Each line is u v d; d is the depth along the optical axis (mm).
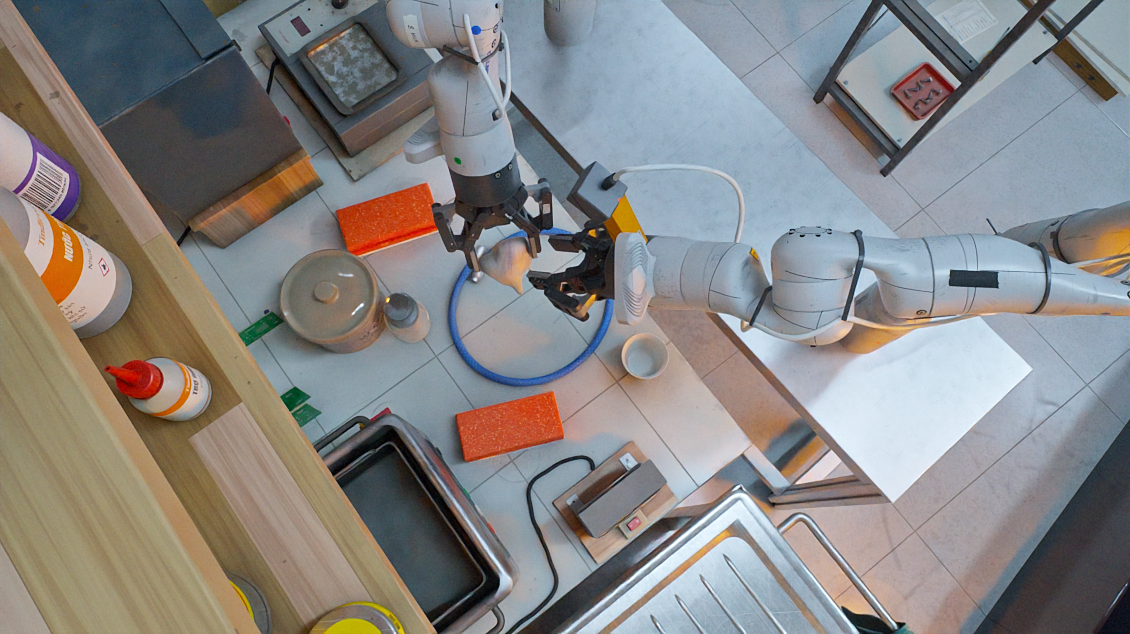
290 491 567
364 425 1045
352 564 555
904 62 2172
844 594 1923
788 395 1356
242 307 1260
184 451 573
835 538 1956
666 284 788
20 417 241
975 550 1954
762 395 2044
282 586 551
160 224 623
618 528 1170
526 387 1234
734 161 1441
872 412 1327
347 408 1222
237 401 583
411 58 1275
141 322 597
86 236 614
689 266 771
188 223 1179
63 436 240
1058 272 663
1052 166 2221
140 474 239
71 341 257
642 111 1465
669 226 1407
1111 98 2278
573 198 755
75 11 959
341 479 1018
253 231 1293
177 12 956
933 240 690
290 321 1143
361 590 551
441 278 1277
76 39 950
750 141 1452
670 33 1507
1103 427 2036
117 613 228
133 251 611
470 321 1260
